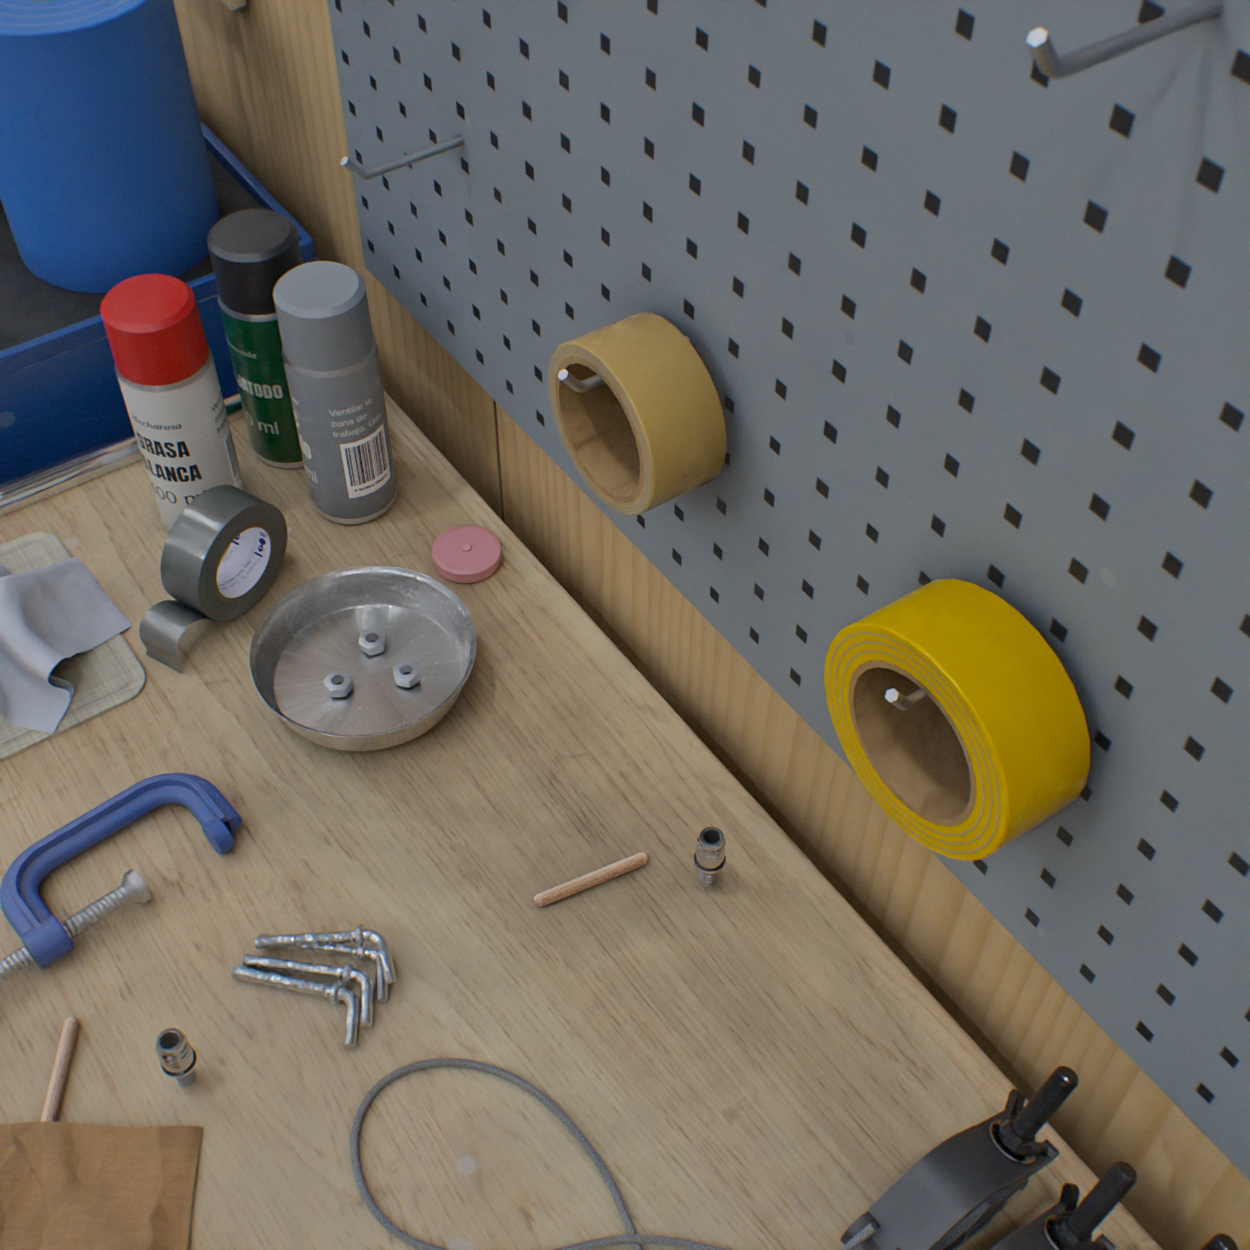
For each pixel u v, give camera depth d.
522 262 0.971
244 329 1.131
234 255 1.087
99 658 1.105
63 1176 0.851
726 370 0.823
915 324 0.675
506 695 1.090
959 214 0.621
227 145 1.429
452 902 0.983
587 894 0.988
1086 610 0.664
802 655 0.892
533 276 0.966
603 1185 0.868
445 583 1.158
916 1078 0.911
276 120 1.292
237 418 1.269
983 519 0.695
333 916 0.976
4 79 1.110
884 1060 0.918
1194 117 0.508
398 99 1.018
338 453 1.138
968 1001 0.958
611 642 1.123
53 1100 0.888
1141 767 0.679
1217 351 0.543
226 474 1.155
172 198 1.219
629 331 0.828
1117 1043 0.794
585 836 1.016
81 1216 0.839
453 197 1.014
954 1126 0.892
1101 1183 0.790
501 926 0.973
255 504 1.089
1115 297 0.571
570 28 0.803
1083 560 0.651
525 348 1.024
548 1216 0.857
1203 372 0.552
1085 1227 0.797
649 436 0.808
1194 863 0.678
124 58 1.121
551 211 0.909
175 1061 0.868
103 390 1.254
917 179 0.633
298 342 1.067
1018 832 0.694
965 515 0.705
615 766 1.052
